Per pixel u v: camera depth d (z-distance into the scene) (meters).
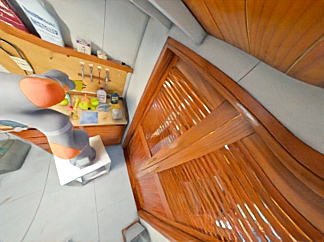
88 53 0.676
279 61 0.157
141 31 0.789
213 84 0.316
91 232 0.883
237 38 0.201
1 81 0.208
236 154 0.333
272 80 0.192
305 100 0.156
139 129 1.160
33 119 0.289
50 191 0.905
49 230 0.772
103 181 1.280
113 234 0.960
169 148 0.672
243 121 0.306
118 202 1.212
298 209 0.202
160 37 0.586
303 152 0.155
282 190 0.219
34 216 0.779
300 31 0.102
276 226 0.233
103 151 0.911
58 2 0.488
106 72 0.963
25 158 0.942
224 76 0.282
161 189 0.788
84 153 0.655
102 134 1.203
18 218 0.748
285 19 0.101
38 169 0.952
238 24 0.155
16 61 0.579
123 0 0.570
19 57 0.587
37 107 0.266
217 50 0.299
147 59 0.758
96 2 0.532
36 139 0.751
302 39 0.106
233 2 0.123
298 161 0.161
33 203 0.810
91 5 0.534
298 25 0.099
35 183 0.882
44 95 0.261
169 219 0.703
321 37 0.100
